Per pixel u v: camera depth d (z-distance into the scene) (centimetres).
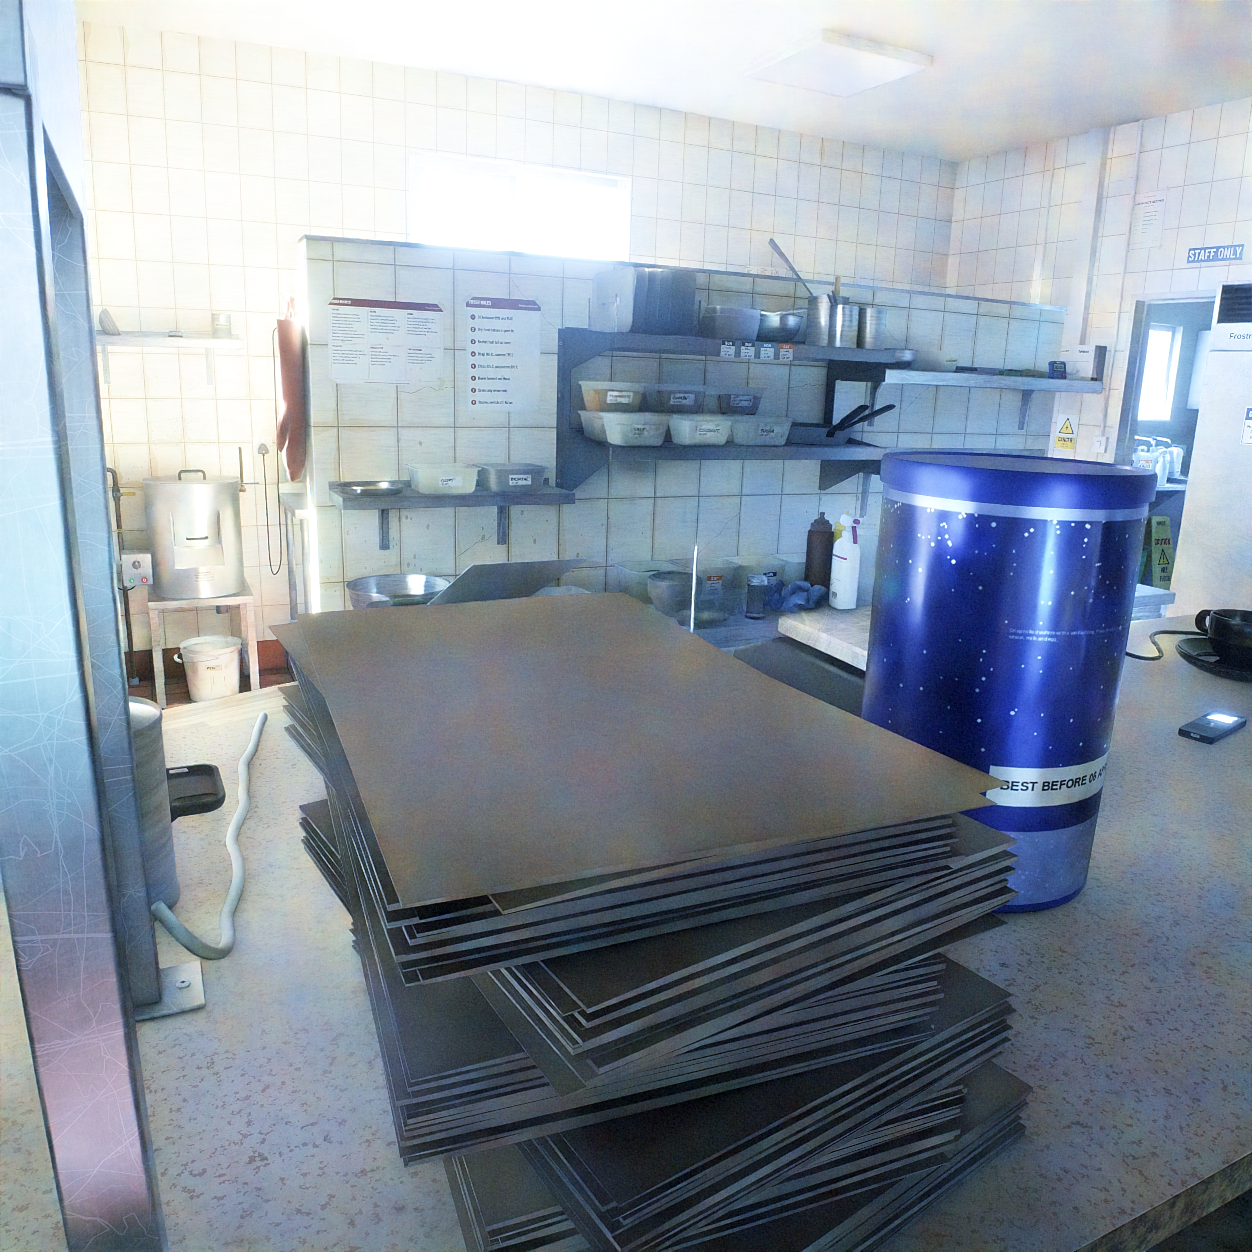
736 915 27.9
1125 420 520.9
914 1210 35.5
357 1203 35.9
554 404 271.0
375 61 446.6
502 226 500.5
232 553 430.4
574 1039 24.6
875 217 588.2
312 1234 34.5
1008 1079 39.6
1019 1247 34.8
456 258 249.7
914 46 402.1
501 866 24.2
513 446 268.6
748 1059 29.8
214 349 446.9
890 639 59.4
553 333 265.9
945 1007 34.5
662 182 523.3
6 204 20.6
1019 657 54.3
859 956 29.8
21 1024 44.8
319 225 453.8
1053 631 53.8
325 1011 47.1
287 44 423.9
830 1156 32.6
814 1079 30.7
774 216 558.1
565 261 262.5
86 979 25.3
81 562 40.5
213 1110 40.2
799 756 32.4
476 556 271.6
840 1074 30.9
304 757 78.3
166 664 470.7
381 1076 42.8
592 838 25.8
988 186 584.8
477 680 39.1
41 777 23.7
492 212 496.5
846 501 323.9
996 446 348.0
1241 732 91.6
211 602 423.5
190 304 437.9
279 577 484.8
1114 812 72.9
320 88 439.5
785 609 273.6
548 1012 25.7
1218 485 386.7
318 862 47.1
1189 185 470.0
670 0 364.2
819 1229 32.1
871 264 595.0
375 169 458.6
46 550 22.5
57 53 28.1
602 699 37.3
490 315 256.9
